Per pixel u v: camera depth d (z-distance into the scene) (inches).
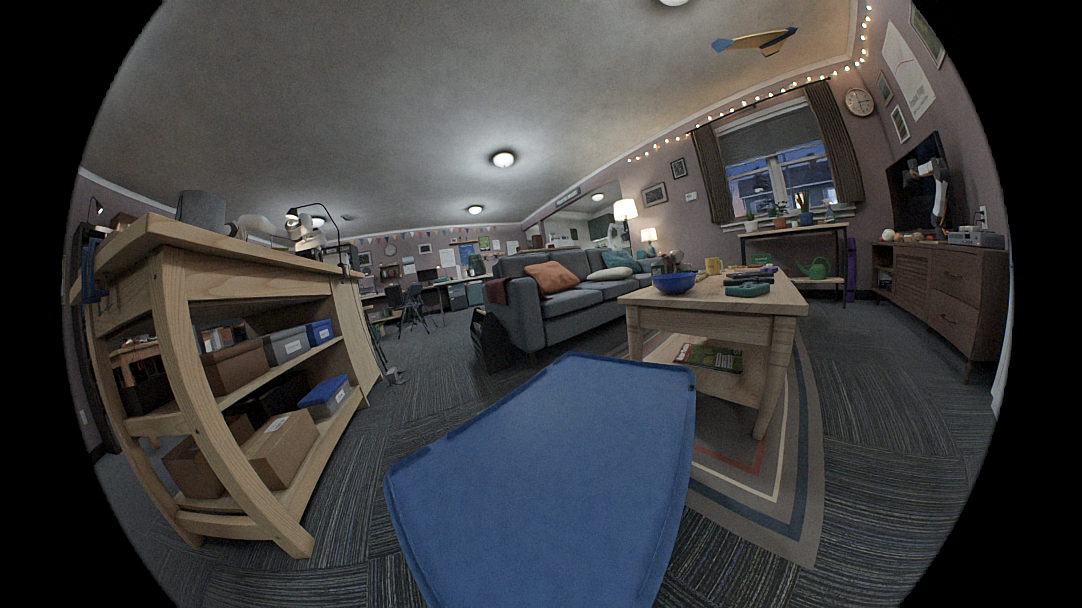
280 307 23.23
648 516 5.34
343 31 14.78
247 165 28.87
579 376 18.92
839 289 31.37
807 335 25.70
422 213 146.64
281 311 24.20
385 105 43.01
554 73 46.28
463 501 7.31
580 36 32.45
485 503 7.23
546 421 13.27
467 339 81.27
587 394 15.72
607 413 12.88
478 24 26.27
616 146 94.79
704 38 24.95
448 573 3.70
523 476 8.82
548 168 115.84
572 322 50.03
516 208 185.57
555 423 12.91
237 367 7.89
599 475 8.14
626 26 27.76
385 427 27.53
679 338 36.41
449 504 7.07
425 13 19.59
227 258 7.64
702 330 19.95
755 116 41.18
